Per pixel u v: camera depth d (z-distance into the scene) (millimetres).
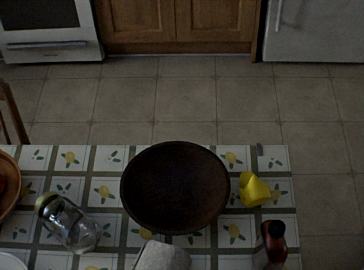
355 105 2291
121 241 1078
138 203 1098
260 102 2322
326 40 2308
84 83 2445
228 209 1121
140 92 2390
